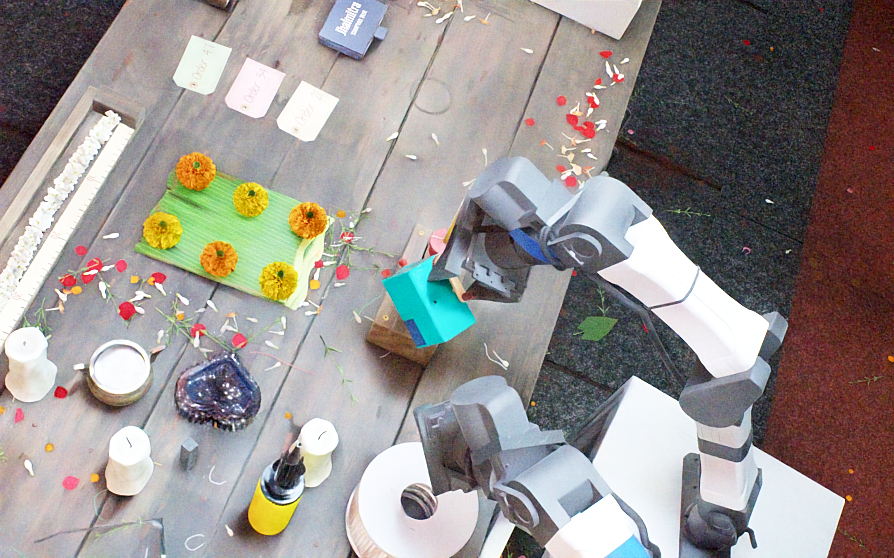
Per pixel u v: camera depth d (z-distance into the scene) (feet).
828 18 10.212
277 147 5.448
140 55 5.500
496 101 5.890
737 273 8.706
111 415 4.682
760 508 5.134
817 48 10.007
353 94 5.694
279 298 5.022
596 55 6.194
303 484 4.248
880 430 8.386
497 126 5.819
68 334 4.793
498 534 6.845
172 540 4.518
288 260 5.177
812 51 9.976
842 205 9.274
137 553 4.464
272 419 4.837
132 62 5.472
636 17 6.392
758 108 9.521
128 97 5.215
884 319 8.854
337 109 5.631
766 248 8.880
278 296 5.008
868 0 10.458
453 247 4.092
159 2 5.666
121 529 4.490
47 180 5.041
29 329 4.372
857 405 8.436
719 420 4.002
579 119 5.966
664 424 5.210
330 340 5.067
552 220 3.672
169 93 5.443
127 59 5.473
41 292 4.849
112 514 4.508
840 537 7.911
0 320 4.707
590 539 3.304
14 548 4.358
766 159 9.290
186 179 5.138
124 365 4.629
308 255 5.215
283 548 4.608
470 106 5.836
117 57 5.464
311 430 4.478
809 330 8.637
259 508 4.360
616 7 6.089
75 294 4.879
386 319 4.942
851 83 9.925
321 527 4.683
